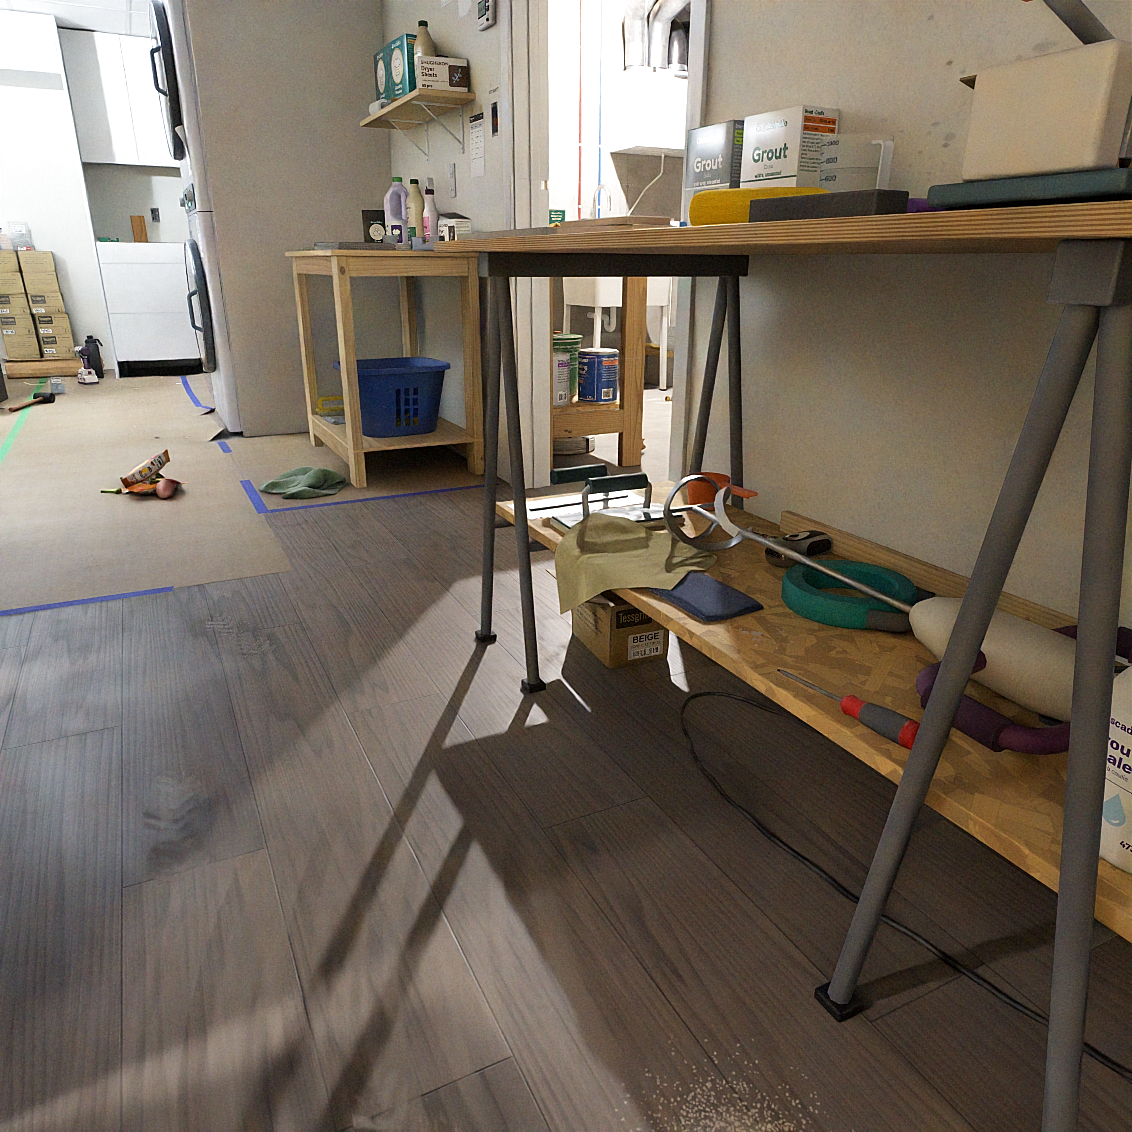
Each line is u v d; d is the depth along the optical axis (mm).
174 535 2461
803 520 1477
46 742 1404
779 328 1655
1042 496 1214
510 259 1415
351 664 1681
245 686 1592
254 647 1753
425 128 3272
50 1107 799
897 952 985
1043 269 1161
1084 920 627
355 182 3709
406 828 1196
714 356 1720
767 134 1471
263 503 2788
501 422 3044
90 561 2245
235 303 3645
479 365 3046
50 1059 847
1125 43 501
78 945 989
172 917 1031
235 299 3640
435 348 3591
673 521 1420
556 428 3129
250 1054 854
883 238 624
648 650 1686
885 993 929
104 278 5485
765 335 1695
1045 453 601
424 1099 809
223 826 1198
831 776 1322
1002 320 1228
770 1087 823
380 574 2165
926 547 1414
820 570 1179
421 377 3096
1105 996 927
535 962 968
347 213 3734
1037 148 548
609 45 5041
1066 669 845
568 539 1463
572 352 3384
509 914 1039
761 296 1688
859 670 1013
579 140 5128
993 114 571
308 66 3489
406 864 1124
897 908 1052
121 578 2126
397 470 3240
